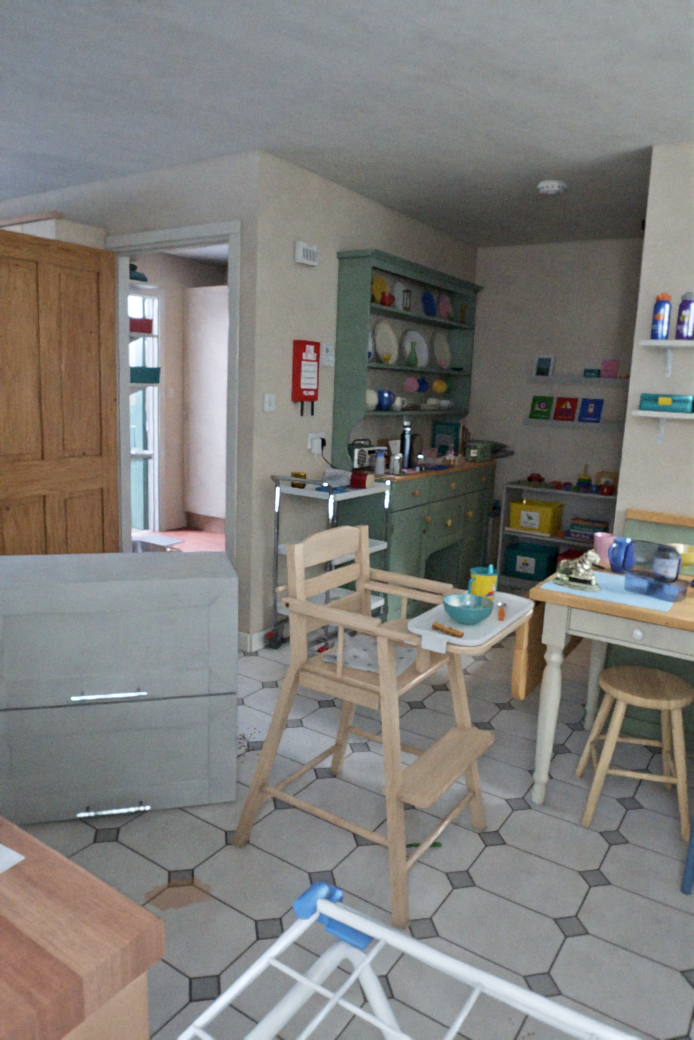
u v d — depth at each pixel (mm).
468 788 2179
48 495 3608
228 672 2210
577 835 2194
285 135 2957
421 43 2095
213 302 5973
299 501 3768
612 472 4819
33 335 3425
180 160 3352
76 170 3563
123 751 2170
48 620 2032
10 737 2059
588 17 1890
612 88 2336
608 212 3961
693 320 2749
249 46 2159
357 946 548
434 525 4257
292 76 2369
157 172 3501
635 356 3004
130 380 4105
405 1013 1531
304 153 3186
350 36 2071
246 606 3562
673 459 2977
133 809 2164
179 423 6317
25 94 2581
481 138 2890
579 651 3792
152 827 2149
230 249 3292
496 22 1948
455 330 4889
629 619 2096
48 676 2063
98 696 2066
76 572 2132
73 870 632
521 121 2680
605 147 2912
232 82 2435
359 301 3721
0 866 631
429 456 4674
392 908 1788
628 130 2706
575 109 2534
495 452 4996
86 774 2152
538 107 2535
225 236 3316
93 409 3769
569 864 2054
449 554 4682
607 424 4725
